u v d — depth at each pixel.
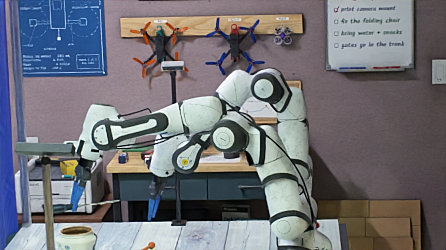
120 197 5.825
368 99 6.100
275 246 4.815
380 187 6.181
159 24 6.089
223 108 3.965
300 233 3.881
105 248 4.859
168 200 6.280
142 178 5.799
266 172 3.909
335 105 6.118
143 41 6.131
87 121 4.102
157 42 6.045
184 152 4.546
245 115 4.005
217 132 3.879
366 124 6.125
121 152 6.075
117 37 6.138
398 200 6.178
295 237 3.882
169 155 4.644
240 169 5.731
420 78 6.060
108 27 6.131
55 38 6.160
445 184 6.152
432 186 6.159
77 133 6.249
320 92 6.112
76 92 6.208
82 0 6.113
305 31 6.059
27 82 6.218
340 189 6.199
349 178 6.185
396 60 6.042
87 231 4.203
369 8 6.003
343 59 6.062
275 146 3.904
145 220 6.174
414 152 6.133
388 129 6.121
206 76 6.141
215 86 6.147
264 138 3.894
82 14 6.126
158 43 6.046
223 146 3.882
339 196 6.207
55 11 6.135
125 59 6.156
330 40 6.048
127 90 6.186
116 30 6.131
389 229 6.170
